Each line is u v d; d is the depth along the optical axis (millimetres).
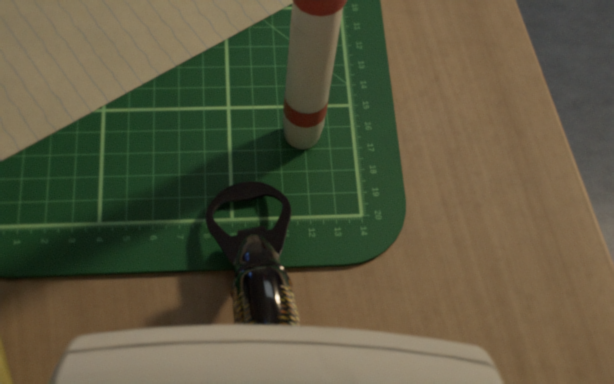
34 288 328
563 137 373
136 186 346
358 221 346
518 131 372
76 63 369
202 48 376
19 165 347
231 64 374
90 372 118
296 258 338
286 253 338
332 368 119
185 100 365
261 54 378
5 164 347
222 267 334
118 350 122
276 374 118
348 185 353
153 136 357
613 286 344
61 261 331
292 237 341
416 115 372
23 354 317
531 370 327
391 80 379
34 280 329
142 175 349
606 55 1331
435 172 361
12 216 337
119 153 352
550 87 1298
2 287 327
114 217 340
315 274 338
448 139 368
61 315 324
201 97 366
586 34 1346
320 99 325
